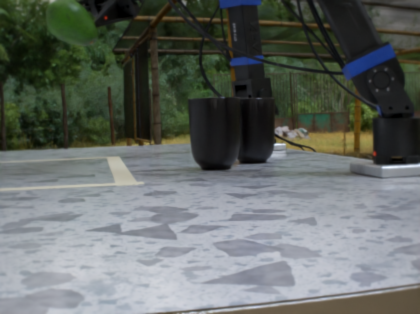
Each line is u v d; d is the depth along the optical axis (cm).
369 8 701.1
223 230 41.9
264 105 96.4
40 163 114.6
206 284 28.4
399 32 878.5
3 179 84.0
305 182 69.4
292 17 772.9
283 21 830.2
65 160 121.0
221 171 86.5
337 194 58.2
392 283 27.1
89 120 1903.0
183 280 29.3
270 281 28.5
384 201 52.4
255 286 27.8
